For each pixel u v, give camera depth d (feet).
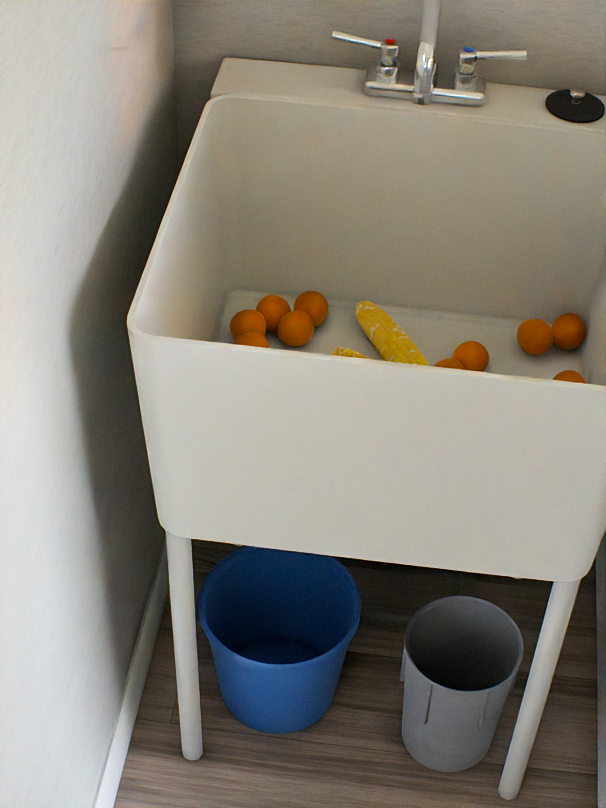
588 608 7.288
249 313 6.001
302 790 6.432
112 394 5.566
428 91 4.972
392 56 5.593
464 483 4.838
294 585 6.809
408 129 5.678
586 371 5.922
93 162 4.801
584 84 5.799
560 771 6.537
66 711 5.336
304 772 6.506
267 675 6.195
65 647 5.211
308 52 5.882
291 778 6.479
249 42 5.885
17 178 3.936
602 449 4.613
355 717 6.747
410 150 5.744
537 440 4.625
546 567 5.127
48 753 5.099
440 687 5.967
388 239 6.062
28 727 4.760
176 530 5.273
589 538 4.983
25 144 3.970
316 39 5.831
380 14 5.704
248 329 5.981
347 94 5.712
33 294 4.253
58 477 4.832
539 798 6.424
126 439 5.948
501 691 6.077
